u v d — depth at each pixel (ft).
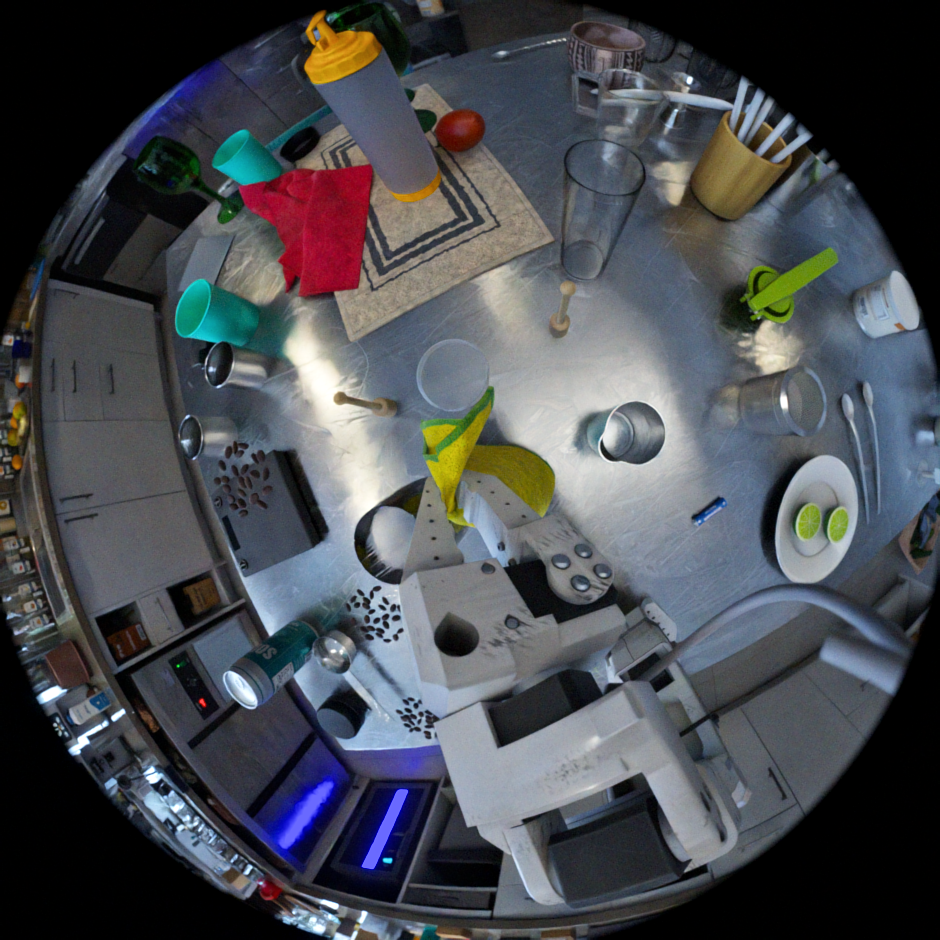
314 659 1.444
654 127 0.909
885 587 2.948
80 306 3.025
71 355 2.893
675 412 1.063
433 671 0.269
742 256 0.930
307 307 1.278
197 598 4.378
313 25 0.305
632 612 1.032
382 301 1.202
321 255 1.175
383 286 1.196
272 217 1.237
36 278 2.145
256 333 1.338
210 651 3.916
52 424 2.517
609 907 1.511
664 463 1.087
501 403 1.174
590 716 0.209
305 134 1.167
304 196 1.169
